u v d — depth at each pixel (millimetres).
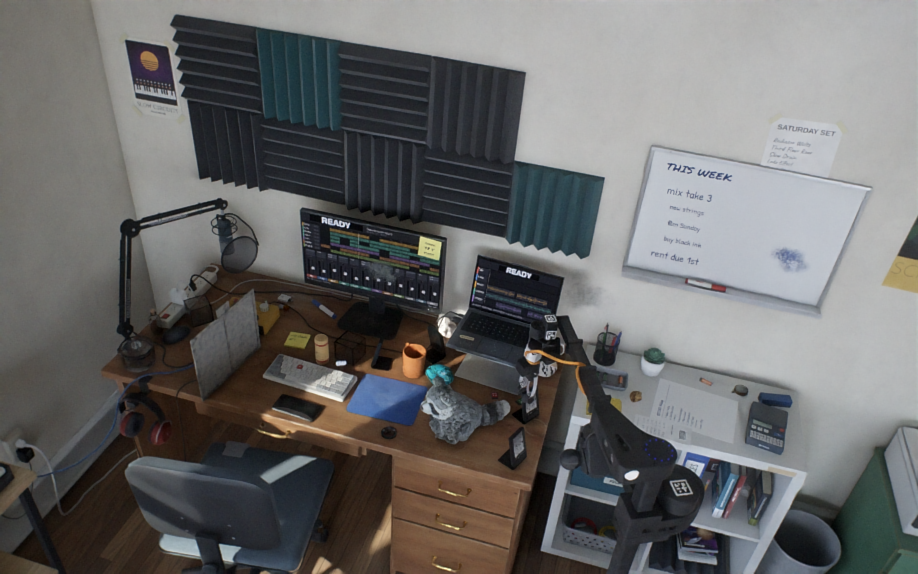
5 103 2247
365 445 2306
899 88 1986
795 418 2500
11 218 2371
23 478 2106
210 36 2433
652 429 2402
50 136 2457
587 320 2703
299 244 2860
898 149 2076
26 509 2170
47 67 2377
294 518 2366
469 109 2326
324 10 2297
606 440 1502
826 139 2114
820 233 2267
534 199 2441
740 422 2464
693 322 2587
